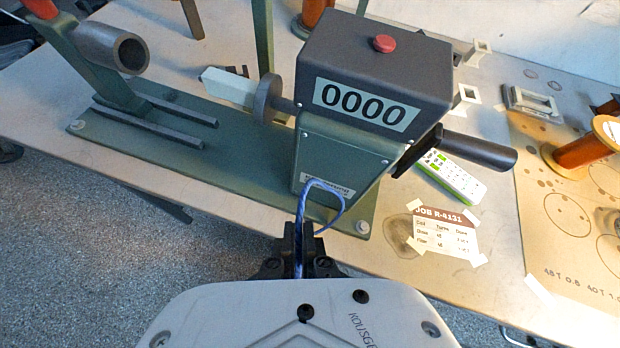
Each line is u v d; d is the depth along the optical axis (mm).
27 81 408
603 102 567
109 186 1217
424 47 167
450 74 154
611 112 517
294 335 65
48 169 1226
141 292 1008
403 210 366
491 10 559
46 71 423
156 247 1101
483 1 550
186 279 1050
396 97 148
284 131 399
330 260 122
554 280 337
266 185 346
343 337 64
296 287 83
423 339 65
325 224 330
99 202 1172
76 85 415
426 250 339
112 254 1066
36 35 1085
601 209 408
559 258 355
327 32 162
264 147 379
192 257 1097
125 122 366
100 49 241
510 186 412
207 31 532
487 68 583
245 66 441
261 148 377
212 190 348
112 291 998
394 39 167
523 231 370
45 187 1179
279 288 82
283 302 76
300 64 150
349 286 84
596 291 336
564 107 540
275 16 592
